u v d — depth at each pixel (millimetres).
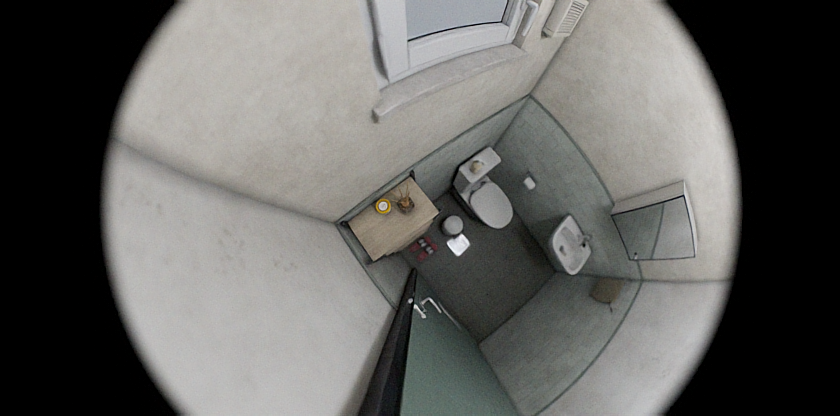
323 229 640
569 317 1158
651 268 596
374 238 852
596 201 964
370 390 226
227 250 186
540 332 1288
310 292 338
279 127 253
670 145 287
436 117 604
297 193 445
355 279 604
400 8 201
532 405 620
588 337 804
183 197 124
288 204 450
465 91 554
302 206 512
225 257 175
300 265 370
